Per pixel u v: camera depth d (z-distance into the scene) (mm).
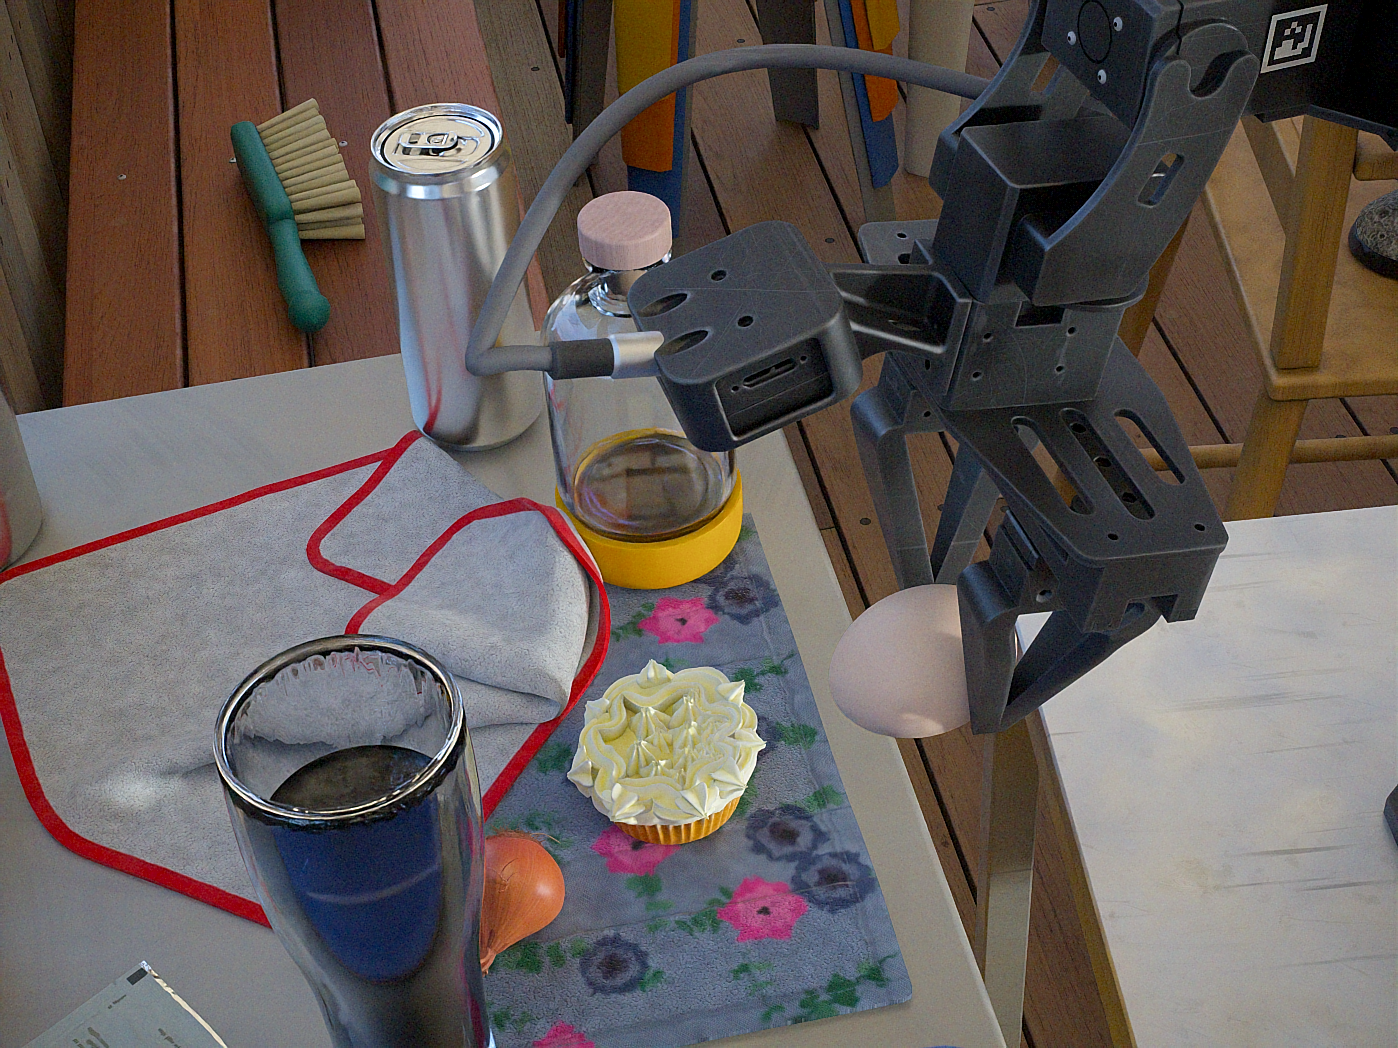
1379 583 1036
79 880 792
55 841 806
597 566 866
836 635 864
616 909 766
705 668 807
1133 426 2353
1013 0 3050
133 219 1934
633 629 869
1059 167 533
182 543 922
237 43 2159
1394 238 1569
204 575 906
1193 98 508
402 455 944
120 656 873
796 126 2836
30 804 817
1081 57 528
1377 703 979
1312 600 1029
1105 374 591
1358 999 863
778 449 950
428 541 910
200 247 1896
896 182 2728
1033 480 549
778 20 2731
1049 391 574
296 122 1956
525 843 749
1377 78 533
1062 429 568
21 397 1764
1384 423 2334
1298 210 1426
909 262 567
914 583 662
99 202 1958
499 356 521
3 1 2017
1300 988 868
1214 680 995
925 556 658
